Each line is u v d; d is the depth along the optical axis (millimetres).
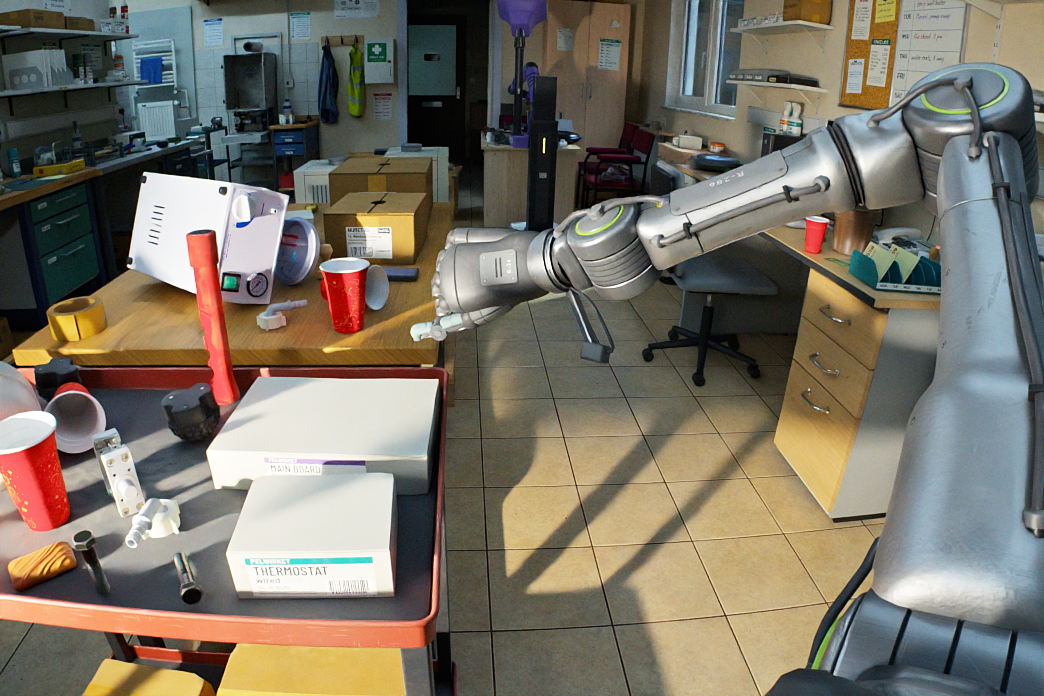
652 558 1739
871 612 228
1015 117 365
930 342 1615
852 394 1720
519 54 3778
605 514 1921
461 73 9225
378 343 998
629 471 2136
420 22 8861
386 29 5962
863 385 1664
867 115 470
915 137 428
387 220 1355
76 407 780
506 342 3113
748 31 3426
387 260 1392
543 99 3793
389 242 1375
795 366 2063
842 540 1793
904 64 2261
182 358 965
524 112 6375
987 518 215
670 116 5429
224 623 469
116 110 3862
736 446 2290
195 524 608
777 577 1658
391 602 533
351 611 520
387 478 610
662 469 2149
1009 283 296
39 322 2632
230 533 600
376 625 472
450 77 9256
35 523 558
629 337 3220
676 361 2968
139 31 5661
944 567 215
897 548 239
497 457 2194
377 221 1355
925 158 430
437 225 1755
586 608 1564
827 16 2749
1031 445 222
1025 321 263
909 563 228
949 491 233
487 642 1455
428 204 1770
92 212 2914
